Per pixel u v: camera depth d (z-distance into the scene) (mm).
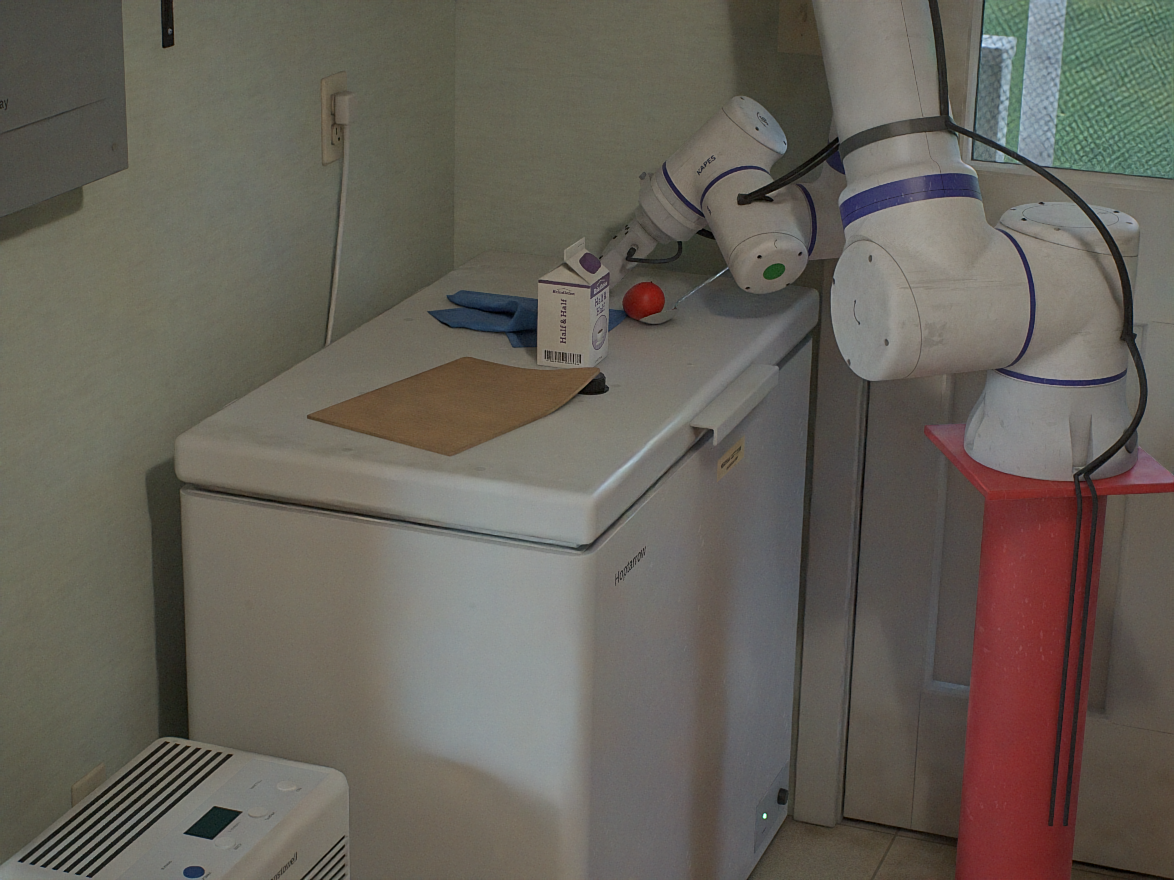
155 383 2836
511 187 3564
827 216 3114
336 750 2789
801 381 3369
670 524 2870
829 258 3405
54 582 2683
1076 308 2701
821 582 3559
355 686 2754
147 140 2745
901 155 2682
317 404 2853
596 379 2909
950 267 2649
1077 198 2596
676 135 3449
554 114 3505
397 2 3323
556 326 2991
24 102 2317
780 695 3498
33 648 2661
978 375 3421
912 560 3522
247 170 2979
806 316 3331
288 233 3106
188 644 2824
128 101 2695
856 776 3660
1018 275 2675
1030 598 2834
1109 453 2703
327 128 3159
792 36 3341
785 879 3528
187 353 2898
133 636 2867
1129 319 2711
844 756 3656
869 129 2696
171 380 2871
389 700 2743
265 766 2617
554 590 2625
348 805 2631
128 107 2697
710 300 3311
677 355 3067
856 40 2712
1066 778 2923
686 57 3409
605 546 2651
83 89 2412
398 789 2775
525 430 2780
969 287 2650
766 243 3050
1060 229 2697
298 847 2516
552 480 2625
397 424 2777
